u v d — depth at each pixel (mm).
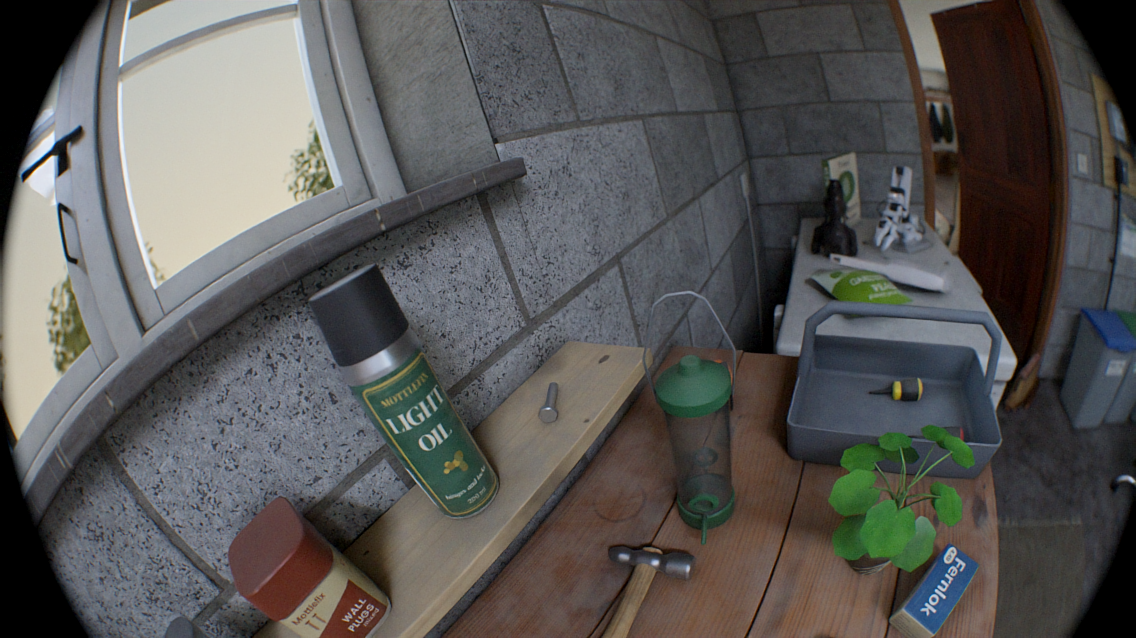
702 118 962
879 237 856
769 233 1594
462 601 368
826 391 513
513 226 424
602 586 365
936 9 1006
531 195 443
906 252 860
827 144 1216
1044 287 770
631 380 402
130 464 105
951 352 384
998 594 357
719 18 1145
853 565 264
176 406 150
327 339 203
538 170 449
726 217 1125
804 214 1445
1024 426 756
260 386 213
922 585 180
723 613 290
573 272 516
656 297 722
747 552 347
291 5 303
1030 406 794
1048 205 605
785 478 416
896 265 697
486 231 393
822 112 1152
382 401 218
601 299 574
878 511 187
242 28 258
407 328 234
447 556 242
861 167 1174
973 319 270
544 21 429
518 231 431
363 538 269
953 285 641
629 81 620
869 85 956
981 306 530
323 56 385
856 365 510
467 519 275
